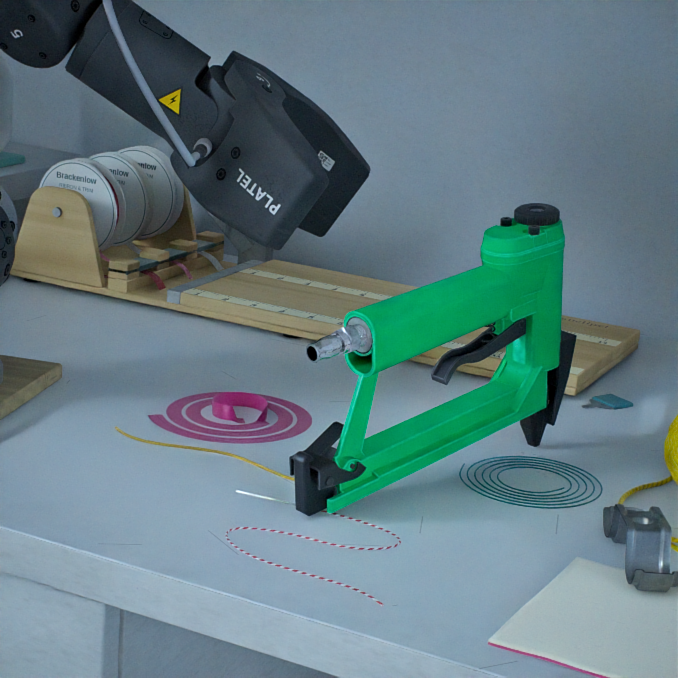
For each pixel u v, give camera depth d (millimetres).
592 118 1298
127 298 1290
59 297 1301
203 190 1074
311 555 848
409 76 1363
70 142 1541
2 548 857
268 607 787
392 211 1399
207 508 900
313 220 1136
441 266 1389
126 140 1511
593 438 1060
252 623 791
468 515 917
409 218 1393
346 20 1379
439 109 1357
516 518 918
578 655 753
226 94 1069
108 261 1381
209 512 895
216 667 983
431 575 835
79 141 1536
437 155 1368
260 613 788
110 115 1513
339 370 1165
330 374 1154
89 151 1533
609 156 1298
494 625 784
